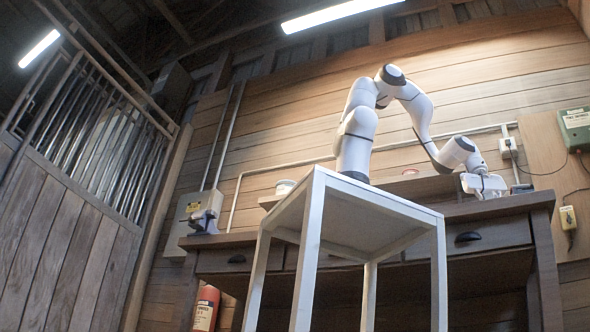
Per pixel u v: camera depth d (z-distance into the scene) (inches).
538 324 53.21
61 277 83.33
